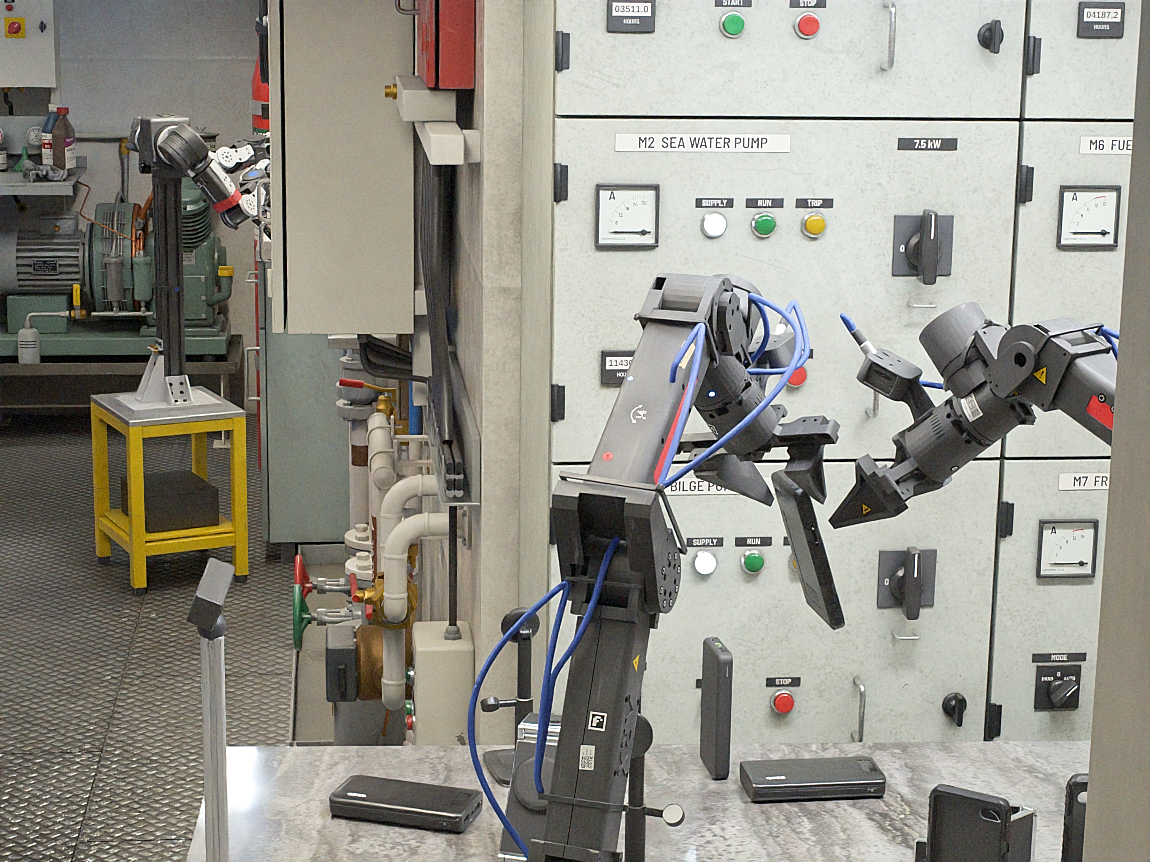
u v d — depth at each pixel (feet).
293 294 11.655
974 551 8.800
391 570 10.781
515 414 9.903
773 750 8.407
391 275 11.688
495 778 8.090
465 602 11.315
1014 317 8.607
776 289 8.482
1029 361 6.277
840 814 7.806
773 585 8.743
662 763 8.260
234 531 19.771
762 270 8.460
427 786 7.791
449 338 12.384
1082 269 8.592
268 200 19.544
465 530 10.746
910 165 8.431
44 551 20.751
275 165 11.505
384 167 11.560
